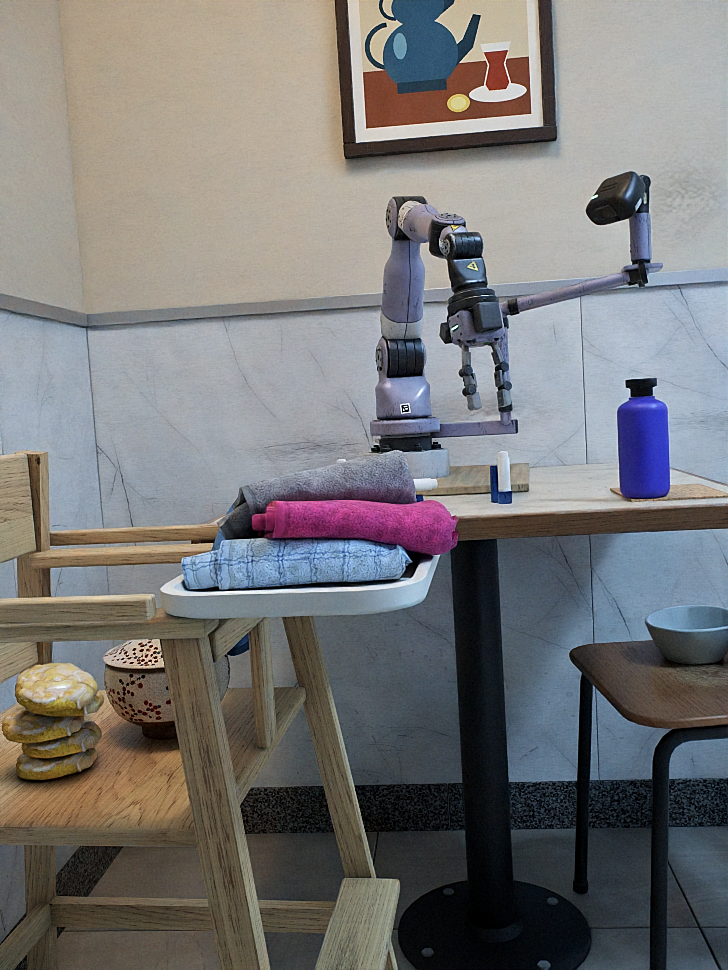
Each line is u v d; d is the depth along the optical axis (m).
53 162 1.755
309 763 1.917
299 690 1.071
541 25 1.718
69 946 1.560
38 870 1.188
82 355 1.847
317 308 1.820
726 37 1.713
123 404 1.882
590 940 1.477
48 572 1.128
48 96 1.748
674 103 1.732
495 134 1.743
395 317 1.499
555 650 1.848
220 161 1.818
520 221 1.777
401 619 1.871
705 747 1.839
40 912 1.175
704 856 1.730
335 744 1.094
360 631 1.881
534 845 1.812
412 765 1.897
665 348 1.775
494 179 1.774
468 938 1.493
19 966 1.446
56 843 0.750
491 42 1.736
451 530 0.757
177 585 0.730
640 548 1.814
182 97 1.814
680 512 1.083
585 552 1.825
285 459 1.862
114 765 0.873
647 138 1.742
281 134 1.803
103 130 1.834
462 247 1.213
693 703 1.268
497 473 1.224
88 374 1.873
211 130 1.814
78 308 1.839
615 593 1.827
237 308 1.834
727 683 1.344
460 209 1.785
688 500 1.130
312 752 1.914
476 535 1.107
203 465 1.878
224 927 0.707
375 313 1.819
